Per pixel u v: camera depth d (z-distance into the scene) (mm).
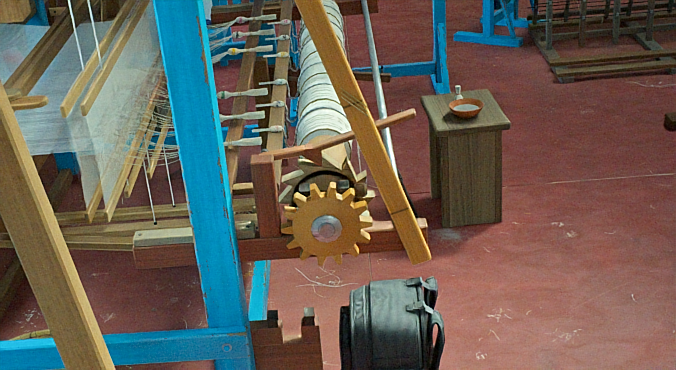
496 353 2869
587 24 5336
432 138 3659
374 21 5930
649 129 4128
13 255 3749
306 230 2091
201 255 2093
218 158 1981
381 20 5933
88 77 2552
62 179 4145
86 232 3297
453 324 3023
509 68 4959
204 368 2962
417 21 5835
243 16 3839
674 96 4410
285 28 3362
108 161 2731
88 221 2461
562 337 2903
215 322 2176
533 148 4087
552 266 3257
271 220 2141
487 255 3365
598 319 2963
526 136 4202
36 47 2888
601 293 3085
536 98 4568
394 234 2144
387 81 3742
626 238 3364
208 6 5524
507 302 3098
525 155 4036
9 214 988
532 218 3560
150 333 2186
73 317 1039
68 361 1065
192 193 2021
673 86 4515
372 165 2016
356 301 2389
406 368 2289
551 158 3984
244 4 3834
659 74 4664
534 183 3804
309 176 2175
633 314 2966
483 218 3554
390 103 4713
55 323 1044
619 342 2851
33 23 3938
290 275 3391
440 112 3481
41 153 2491
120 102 2708
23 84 2607
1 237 3125
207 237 2071
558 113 4384
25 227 994
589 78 4718
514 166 3956
